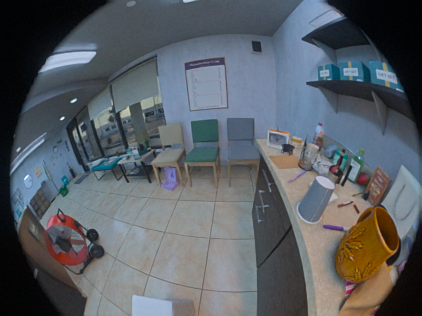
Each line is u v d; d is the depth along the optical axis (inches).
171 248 41.50
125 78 53.59
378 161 7.62
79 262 20.84
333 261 5.58
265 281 19.71
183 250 40.94
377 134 6.69
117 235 43.99
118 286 23.26
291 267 11.39
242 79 54.62
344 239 5.14
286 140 23.56
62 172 89.76
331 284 3.97
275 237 19.65
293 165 18.97
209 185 73.45
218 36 37.08
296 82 32.73
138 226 49.95
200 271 33.92
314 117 28.84
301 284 7.82
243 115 68.31
